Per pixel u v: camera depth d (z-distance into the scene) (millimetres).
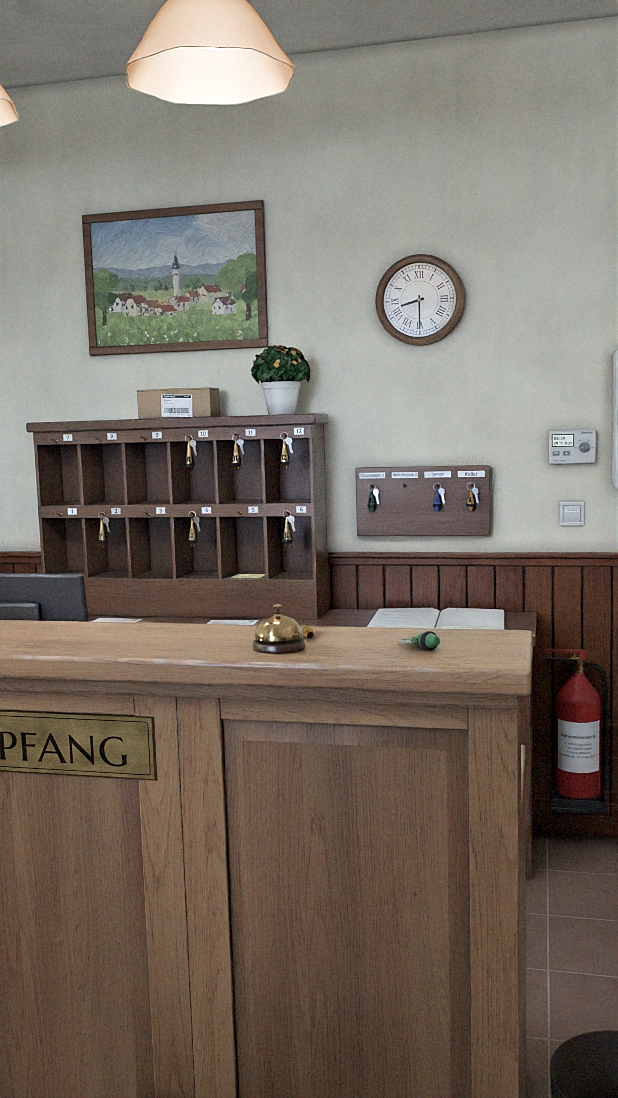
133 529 3489
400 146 3299
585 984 2546
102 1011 1733
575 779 3247
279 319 3469
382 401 3423
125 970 1712
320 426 3378
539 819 3462
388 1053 1618
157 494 3601
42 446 3531
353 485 3485
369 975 1608
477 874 1540
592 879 3120
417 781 1546
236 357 3523
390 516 3422
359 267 3382
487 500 3338
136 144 3507
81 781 1684
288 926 1630
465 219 3282
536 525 3356
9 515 3811
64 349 3670
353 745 1563
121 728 1649
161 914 1678
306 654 1547
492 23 3130
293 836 1607
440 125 3262
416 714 1530
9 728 1699
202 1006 1683
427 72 3250
